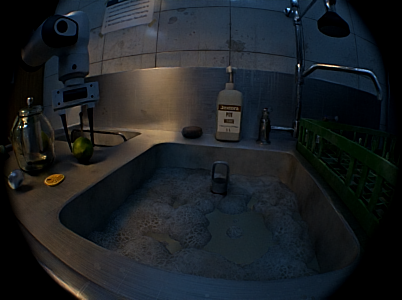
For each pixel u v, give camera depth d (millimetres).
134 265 139
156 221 329
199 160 579
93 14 700
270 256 236
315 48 573
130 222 313
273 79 623
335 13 227
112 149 484
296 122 558
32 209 169
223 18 619
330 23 233
